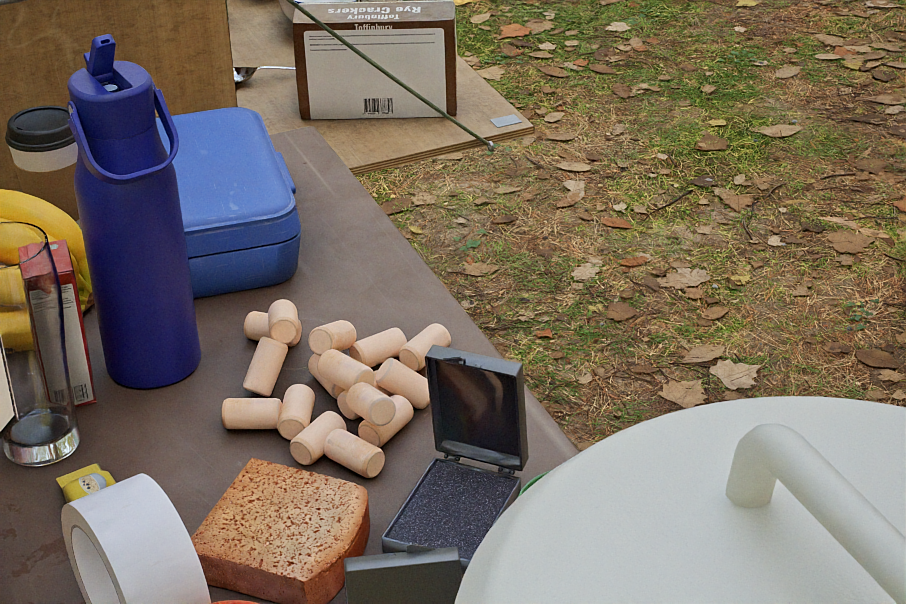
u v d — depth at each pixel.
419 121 1.896
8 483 1.123
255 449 1.148
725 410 0.624
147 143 1.118
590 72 3.634
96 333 1.277
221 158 1.360
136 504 0.937
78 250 1.282
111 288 1.163
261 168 1.344
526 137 3.373
